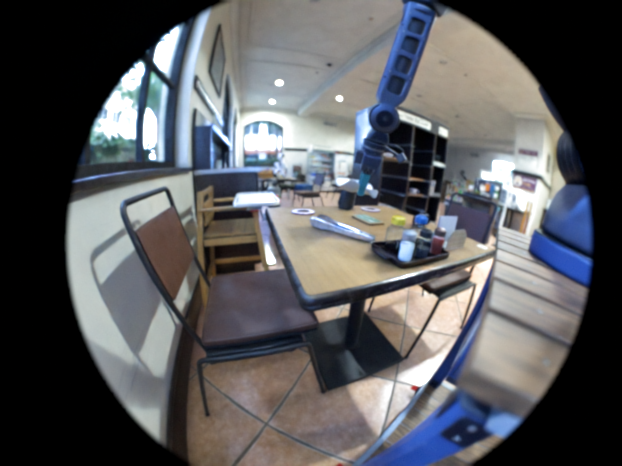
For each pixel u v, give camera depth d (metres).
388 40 1.844
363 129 1.686
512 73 1.569
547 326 0.087
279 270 0.882
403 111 1.404
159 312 0.620
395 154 0.491
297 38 2.071
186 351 0.760
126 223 0.296
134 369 0.337
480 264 2.120
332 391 0.758
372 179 1.669
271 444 0.488
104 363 0.219
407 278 0.398
